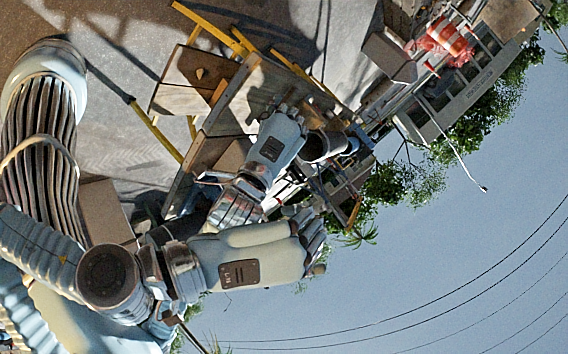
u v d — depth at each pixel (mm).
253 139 732
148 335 330
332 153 830
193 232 639
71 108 384
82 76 427
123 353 186
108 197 1142
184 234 607
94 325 180
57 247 88
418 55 4737
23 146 176
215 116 480
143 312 122
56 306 134
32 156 206
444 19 1914
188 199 737
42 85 247
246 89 446
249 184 302
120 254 120
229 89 440
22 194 167
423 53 4660
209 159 629
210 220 261
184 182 635
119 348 190
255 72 410
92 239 887
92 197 1028
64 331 119
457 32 1887
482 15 878
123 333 244
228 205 259
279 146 339
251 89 459
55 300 139
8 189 133
